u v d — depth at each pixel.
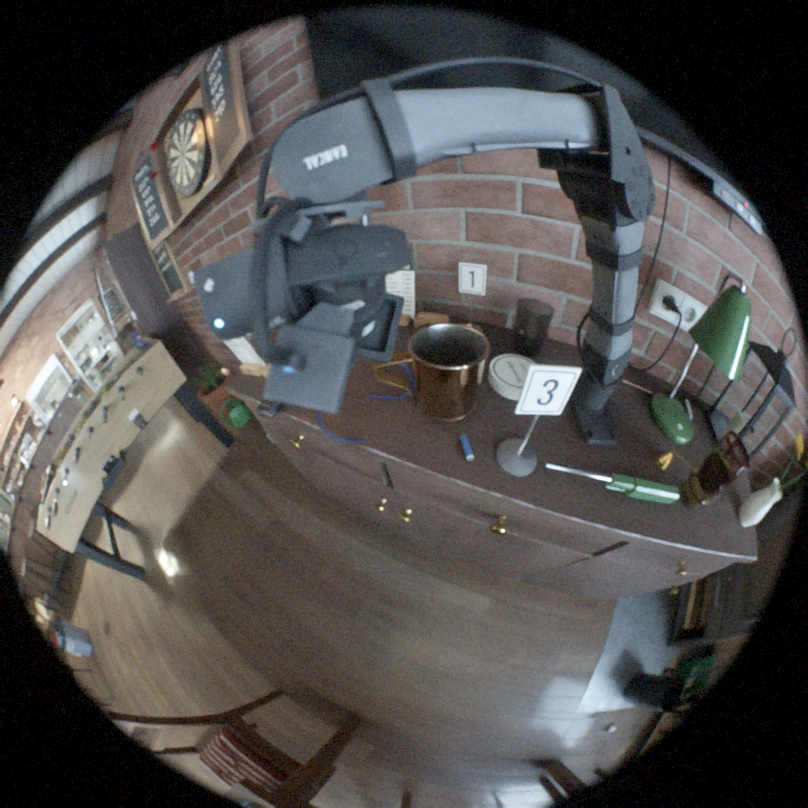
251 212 0.566
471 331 0.354
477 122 0.063
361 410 0.432
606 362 0.255
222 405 1.515
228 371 1.686
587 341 0.277
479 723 0.419
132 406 0.820
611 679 0.352
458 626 0.760
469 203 0.374
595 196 0.108
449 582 0.895
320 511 1.186
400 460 0.357
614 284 0.170
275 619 0.817
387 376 0.368
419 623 0.792
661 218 0.161
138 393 0.843
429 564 0.960
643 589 0.372
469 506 0.406
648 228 0.199
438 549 0.857
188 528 1.139
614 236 0.123
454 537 0.614
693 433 0.271
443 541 0.708
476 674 0.598
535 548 0.430
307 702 0.534
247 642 0.718
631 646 0.425
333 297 0.136
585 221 0.143
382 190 0.416
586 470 0.269
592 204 0.123
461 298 0.568
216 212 0.593
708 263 0.131
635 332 0.370
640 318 0.340
